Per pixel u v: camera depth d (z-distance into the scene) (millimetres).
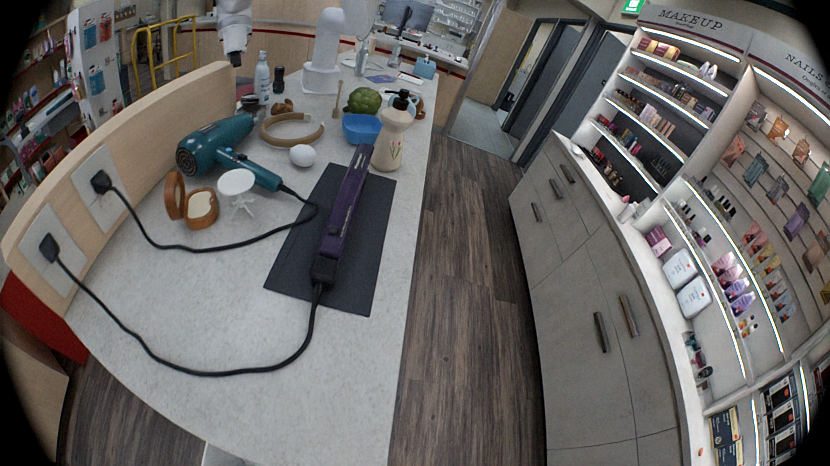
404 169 557
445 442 905
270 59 2321
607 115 1522
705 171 714
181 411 145
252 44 2150
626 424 571
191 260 261
